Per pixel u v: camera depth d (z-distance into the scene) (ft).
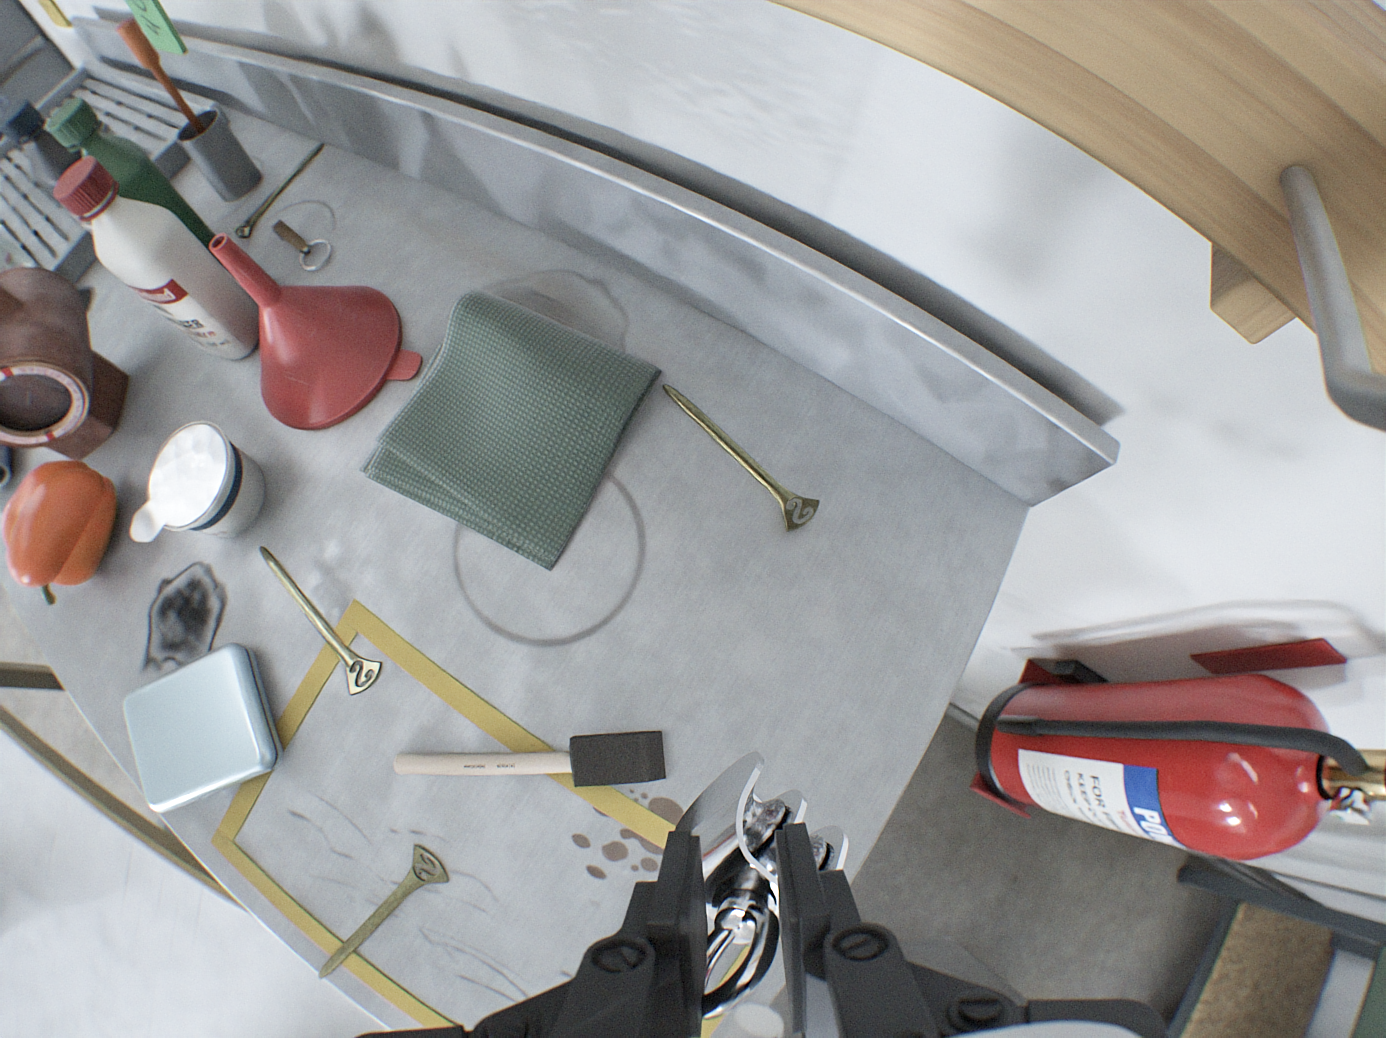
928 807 3.569
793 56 0.693
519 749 0.929
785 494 1.073
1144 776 1.128
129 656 0.924
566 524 1.037
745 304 1.091
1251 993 2.389
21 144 0.766
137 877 1.124
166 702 0.843
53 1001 0.941
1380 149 0.175
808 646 1.004
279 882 0.823
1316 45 0.164
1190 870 3.254
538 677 0.971
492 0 0.825
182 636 0.948
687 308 1.201
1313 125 0.195
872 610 1.026
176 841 1.281
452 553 1.029
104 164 0.802
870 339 0.972
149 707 0.836
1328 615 0.844
